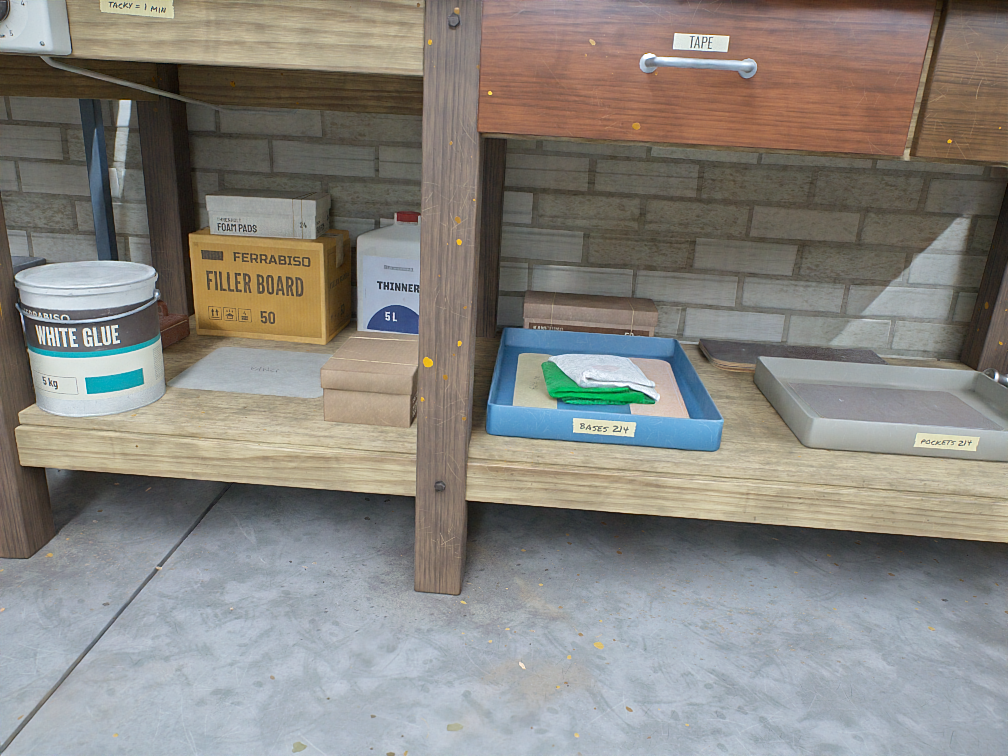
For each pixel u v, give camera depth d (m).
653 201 1.563
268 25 0.876
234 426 1.081
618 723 0.888
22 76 1.074
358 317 1.488
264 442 1.077
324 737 0.845
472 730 0.866
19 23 0.850
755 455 1.080
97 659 0.942
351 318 1.690
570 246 1.605
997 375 1.393
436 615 1.059
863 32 0.822
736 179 1.540
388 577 1.139
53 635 0.980
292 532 1.244
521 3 0.834
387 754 0.827
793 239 1.573
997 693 0.970
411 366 1.115
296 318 1.451
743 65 0.805
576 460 1.053
